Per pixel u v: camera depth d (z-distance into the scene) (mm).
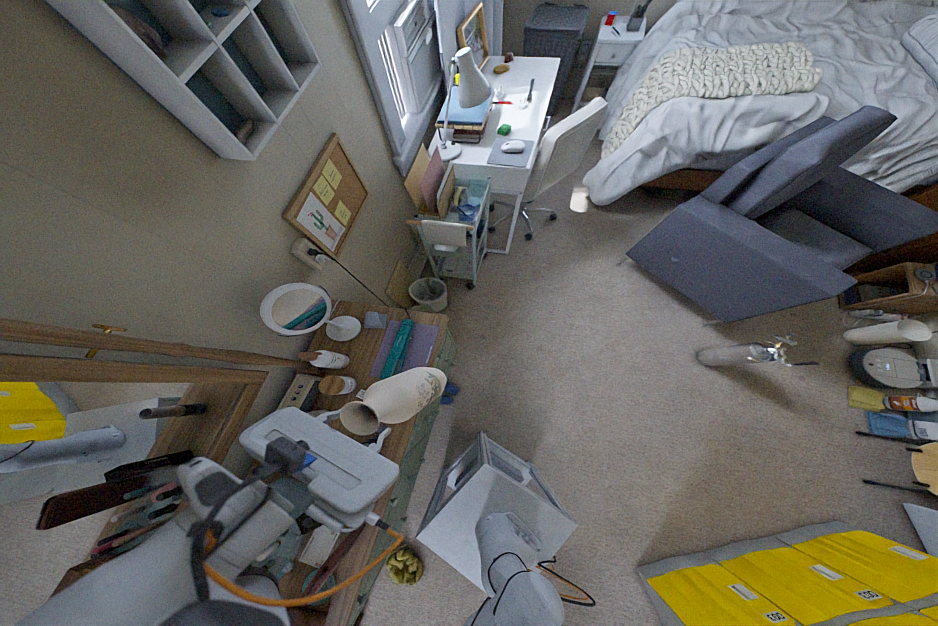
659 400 1540
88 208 382
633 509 1378
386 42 962
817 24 1420
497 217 2022
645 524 1354
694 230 1262
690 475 1412
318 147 748
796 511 1337
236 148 489
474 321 1761
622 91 1802
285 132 641
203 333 580
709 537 1323
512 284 1833
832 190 1233
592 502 1398
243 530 210
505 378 1630
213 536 189
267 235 667
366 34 787
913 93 1245
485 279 1857
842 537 1206
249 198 599
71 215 369
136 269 448
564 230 1951
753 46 1339
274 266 711
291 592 686
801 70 1259
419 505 1438
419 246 1731
